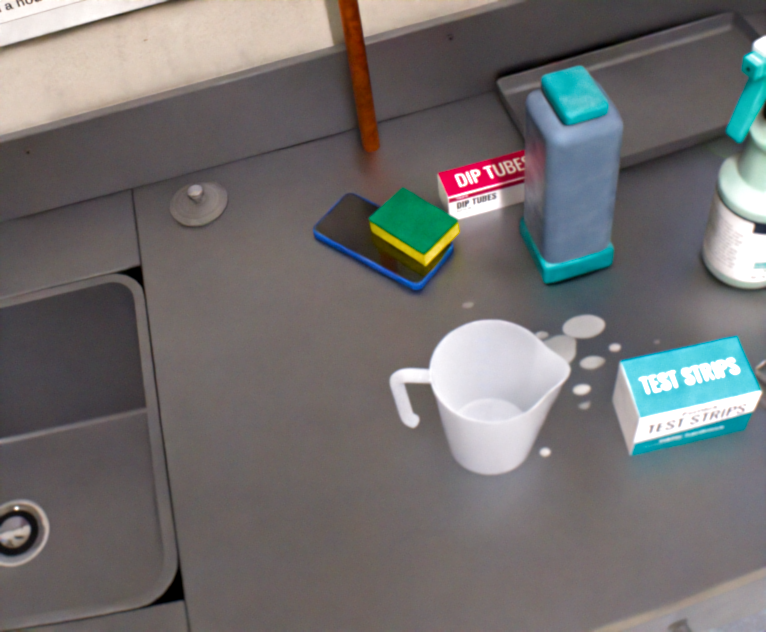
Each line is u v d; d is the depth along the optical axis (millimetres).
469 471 767
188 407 887
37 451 1171
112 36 1025
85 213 1134
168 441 861
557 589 664
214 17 1029
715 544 653
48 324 1071
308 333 925
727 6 1112
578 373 813
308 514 771
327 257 996
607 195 824
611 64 1116
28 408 1163
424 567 708
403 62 1088
